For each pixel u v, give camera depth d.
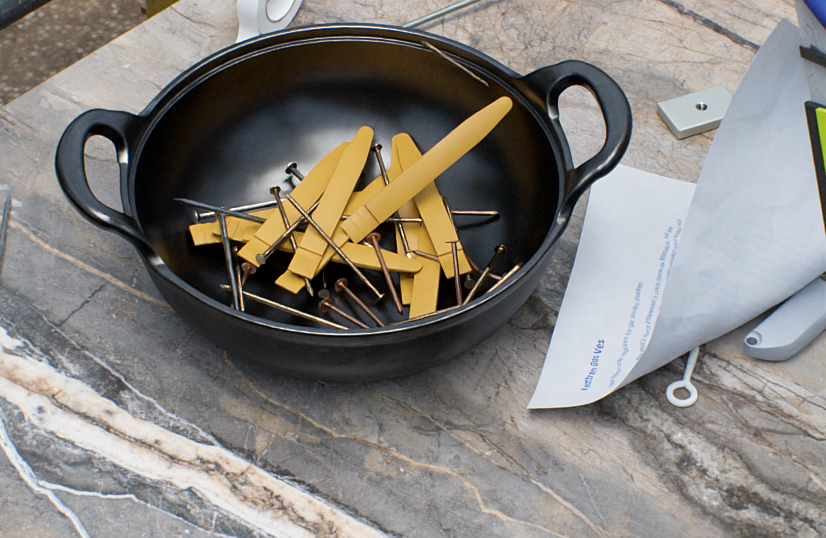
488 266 1.280
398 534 1.179
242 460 1.214
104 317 1.288
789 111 1.243
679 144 1.397
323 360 1.185
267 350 1.189
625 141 1.231
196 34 1.470
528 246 1.290
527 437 1.227
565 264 1.322
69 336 1.277
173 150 1.315
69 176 1.205
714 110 1.408
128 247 1.329
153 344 1.274
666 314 1.208
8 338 1.276
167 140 1.308
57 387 1.250
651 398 1.248
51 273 1.313
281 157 1.361
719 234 1.225
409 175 1.305
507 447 1.222
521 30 1.475
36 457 1.213
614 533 1.180
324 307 1.283
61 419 1.233
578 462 1.214
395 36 1.342
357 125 1.369
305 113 1.365
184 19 1.481
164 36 1.468
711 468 1.212
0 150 1.389
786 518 1.187
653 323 1.286
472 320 1.192
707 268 1.223
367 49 1.349
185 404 1.242
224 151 1.345
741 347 1.275
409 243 1.314
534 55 1.457
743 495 1.198
